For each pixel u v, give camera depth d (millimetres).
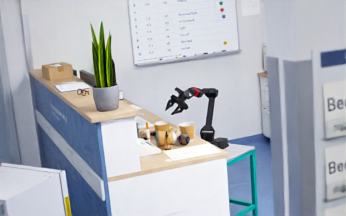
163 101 5808
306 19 1227
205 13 5799
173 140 3765
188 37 5776
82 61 5445
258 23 6049
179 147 3723
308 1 1222
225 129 6112
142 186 3351
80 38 5402
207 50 5873
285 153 1334
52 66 4593
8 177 3056
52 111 4537
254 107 6196
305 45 1237
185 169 3432
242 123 6175
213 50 5897
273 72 1325
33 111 5391
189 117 5939
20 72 5300
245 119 6180
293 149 1296
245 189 4991
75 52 5407
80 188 3952
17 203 2793
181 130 3809
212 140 4151
